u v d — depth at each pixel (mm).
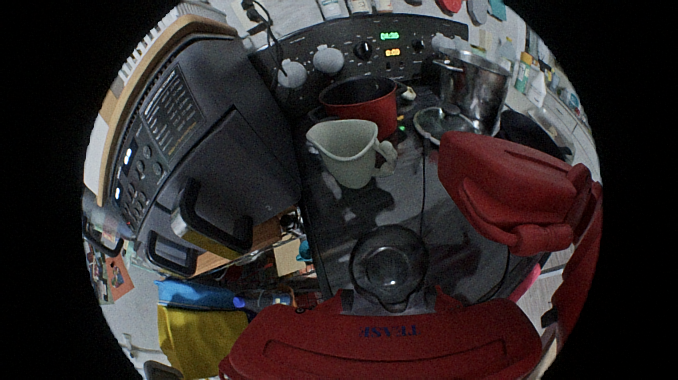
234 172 153
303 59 275
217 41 81
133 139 61
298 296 915
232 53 124
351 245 235
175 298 236
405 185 254
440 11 170
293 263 662
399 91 263
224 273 601
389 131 299
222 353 238
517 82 262
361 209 256
